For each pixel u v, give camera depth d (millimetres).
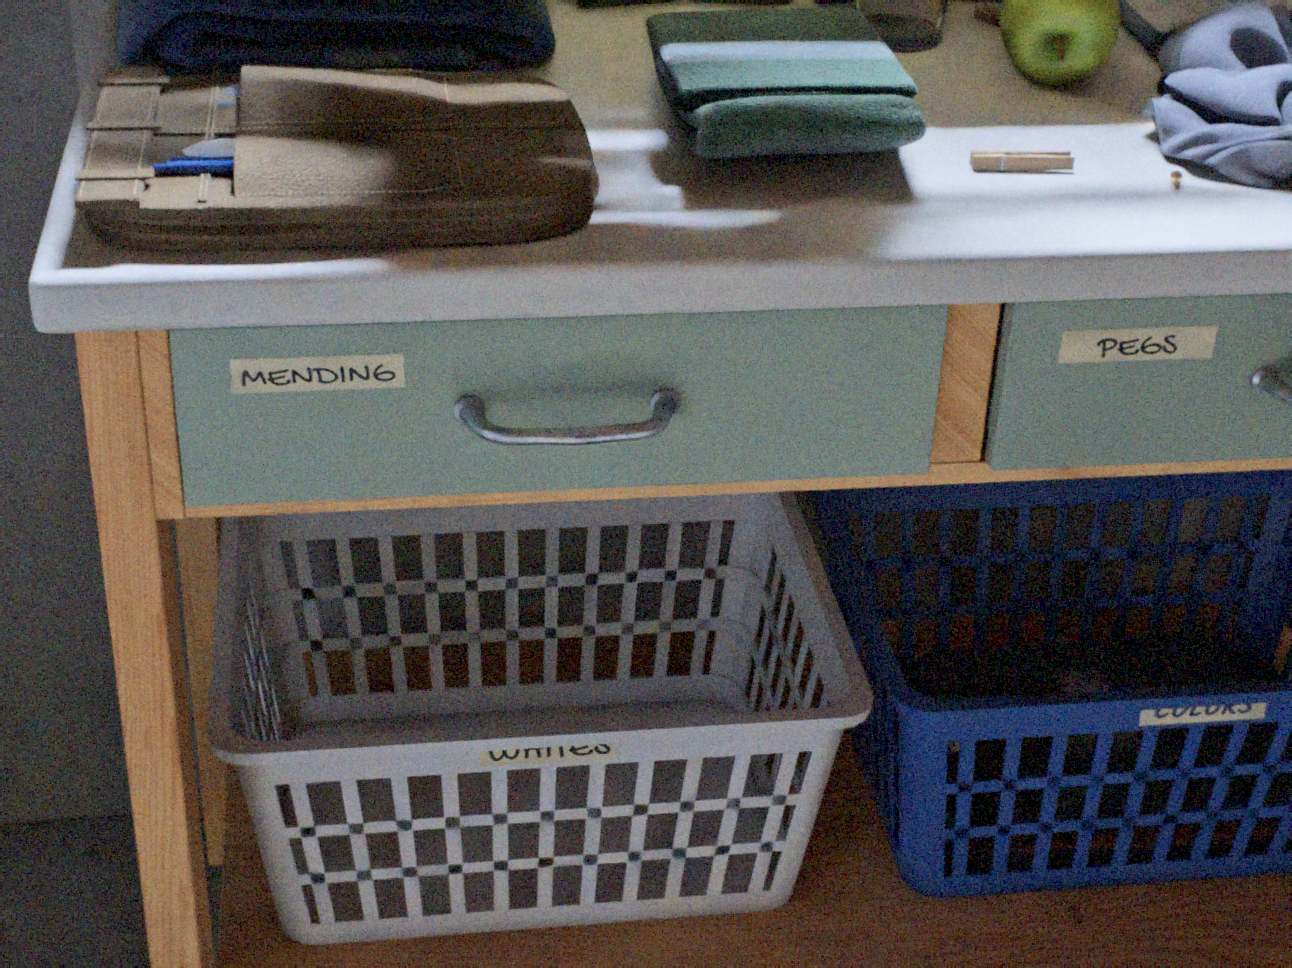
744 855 1834
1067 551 2028
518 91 1447
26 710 2102
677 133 1478
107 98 1394
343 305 1268
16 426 1938
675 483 1382
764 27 1506
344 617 2100
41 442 1951
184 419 1305
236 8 1499
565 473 1366
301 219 1269
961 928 1769
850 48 1472
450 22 1534
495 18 1537
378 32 1532
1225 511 2193
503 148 1353
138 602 1390
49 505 1986
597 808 1665
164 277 1245
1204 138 1445
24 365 1908
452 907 1714
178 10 1493
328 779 1603
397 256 1279
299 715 1968
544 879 1709
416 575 2087
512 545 1937
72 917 2050
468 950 1725
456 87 1451
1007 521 2158
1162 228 1359
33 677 2083
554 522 1934
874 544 1993
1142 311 1366
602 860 1704
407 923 1718
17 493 1975
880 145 1390
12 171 1812
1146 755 1718
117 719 2124
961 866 1772
